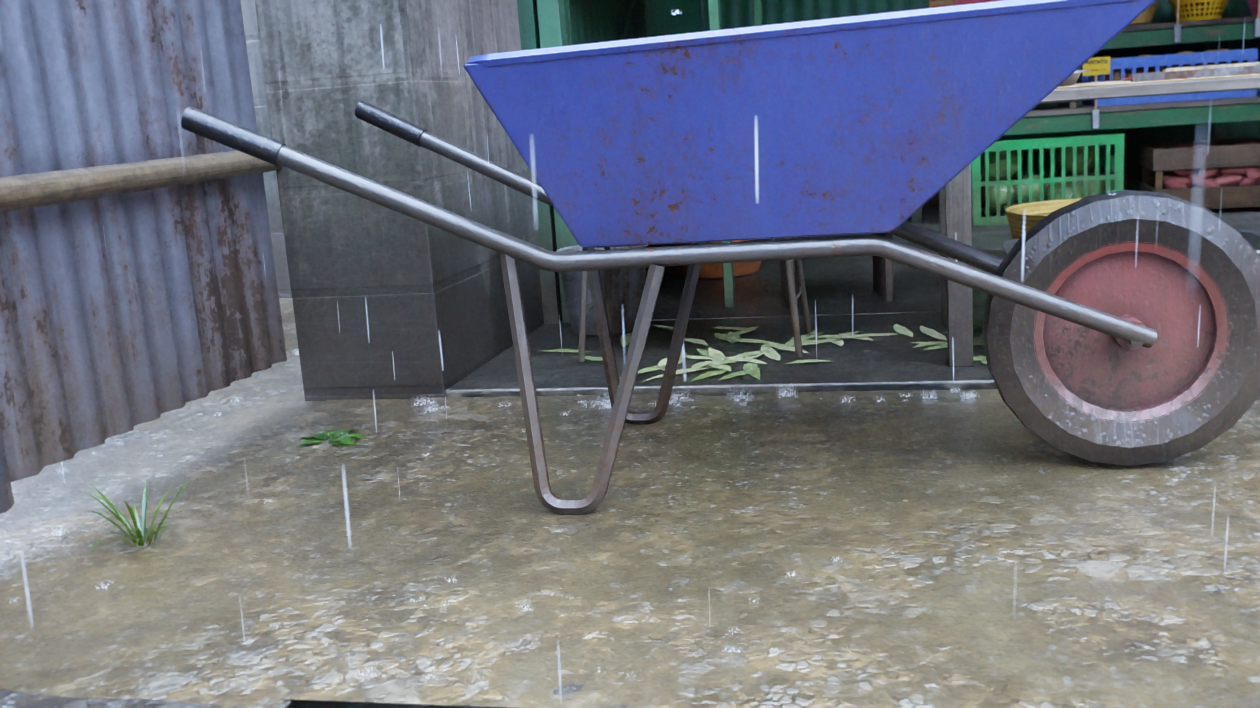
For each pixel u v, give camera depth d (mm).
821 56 1441
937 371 2268
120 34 1990
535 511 1683
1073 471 1707
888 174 1519
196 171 2067
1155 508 1536
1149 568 1348
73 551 1654
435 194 2378
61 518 1812
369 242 2365
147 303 2053
